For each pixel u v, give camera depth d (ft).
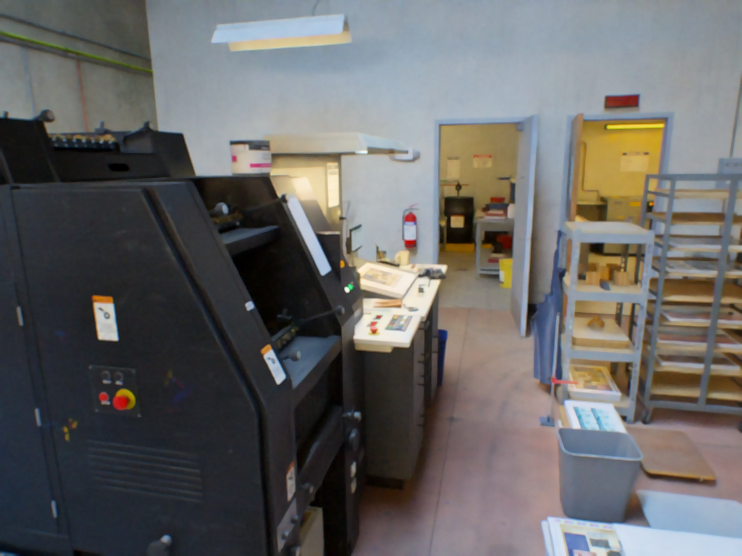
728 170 16.361
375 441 8.740
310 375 5.408
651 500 8.183
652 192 11.179
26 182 4.559
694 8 15.945
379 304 8.648
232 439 4.384
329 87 19.138
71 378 4.654
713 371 10.596
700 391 10.556
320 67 19.050
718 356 11.216
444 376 13.590
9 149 4.464
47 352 4.651
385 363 8.368
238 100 20.083
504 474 9.317
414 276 10.508
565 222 12.031
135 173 5.957
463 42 17.713
